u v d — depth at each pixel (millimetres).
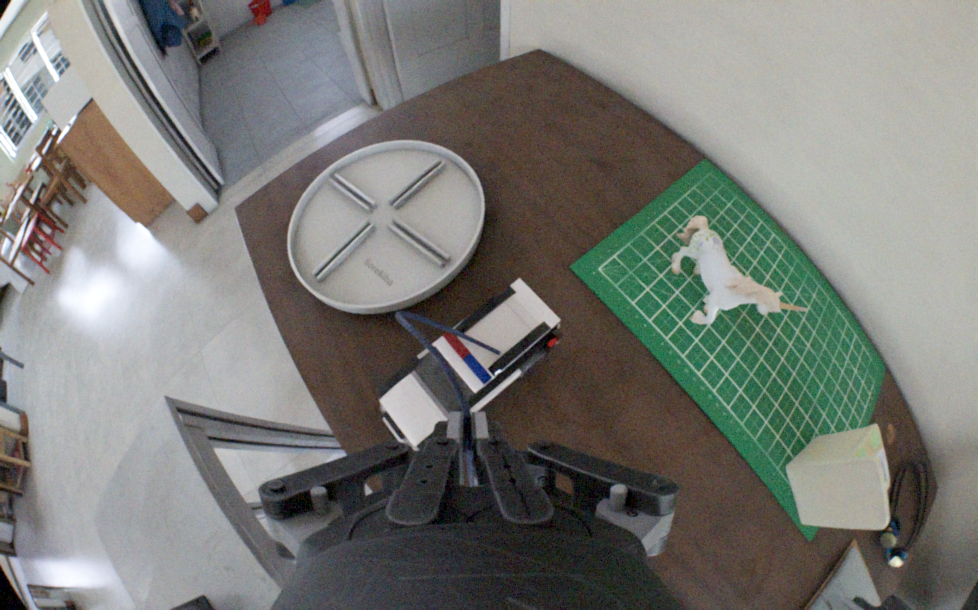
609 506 90
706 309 340
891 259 268
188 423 275
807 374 312
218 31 2397
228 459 884
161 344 1036
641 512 86
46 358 889
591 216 394
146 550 174
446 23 1337
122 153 924
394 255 355
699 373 316
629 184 417
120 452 801
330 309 342
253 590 189
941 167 146
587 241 380
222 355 1039
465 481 278
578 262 366
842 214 316
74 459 695
